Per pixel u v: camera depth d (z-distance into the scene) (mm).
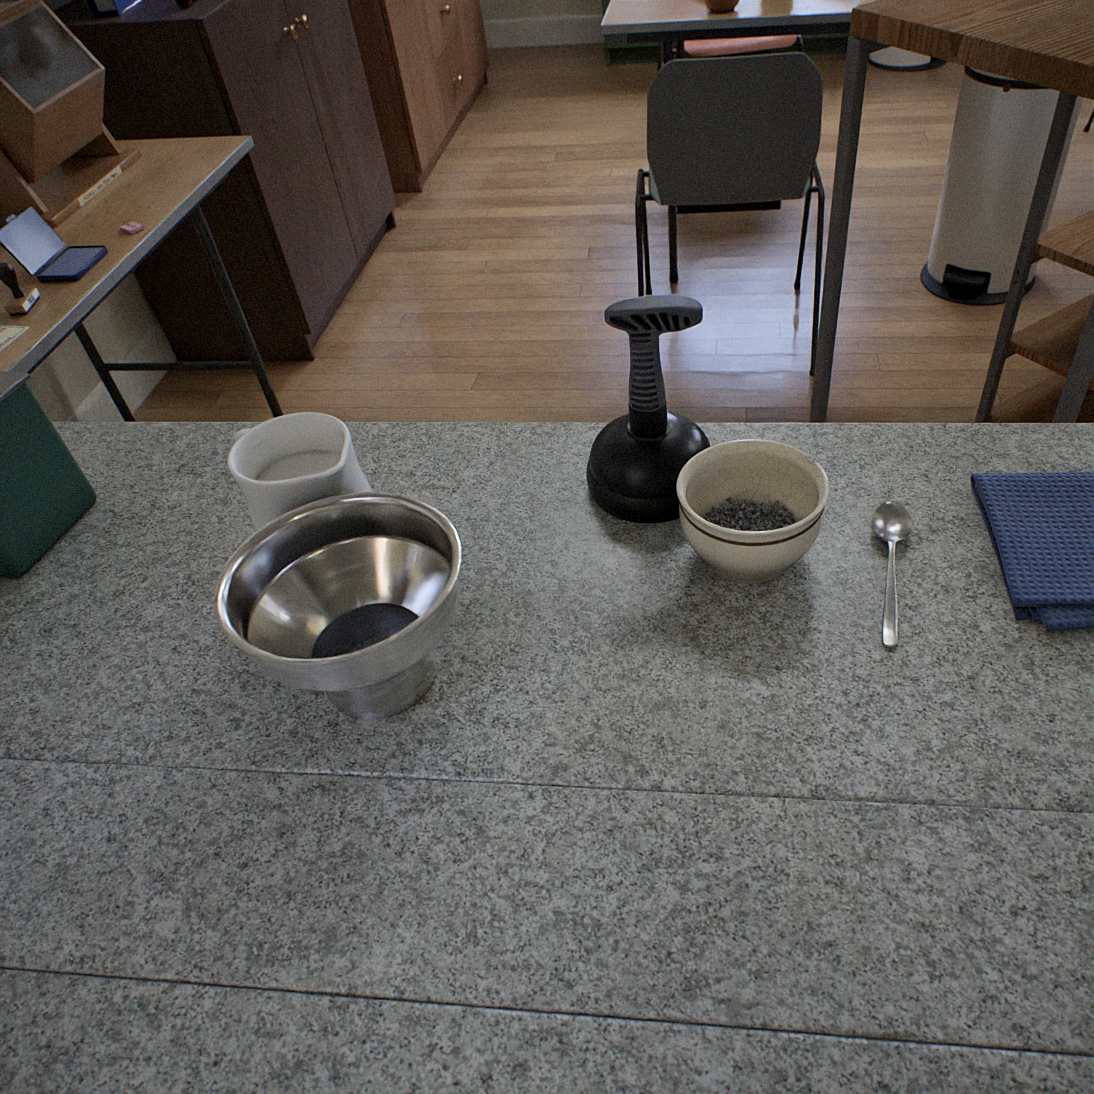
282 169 2377
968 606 589
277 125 2345
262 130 2272
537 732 543
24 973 461
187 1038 433
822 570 621
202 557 676
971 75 2293
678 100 1916
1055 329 1999
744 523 638
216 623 626
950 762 509
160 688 588
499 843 493
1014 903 450
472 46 3968
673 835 489
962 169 2425
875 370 2392
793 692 550
